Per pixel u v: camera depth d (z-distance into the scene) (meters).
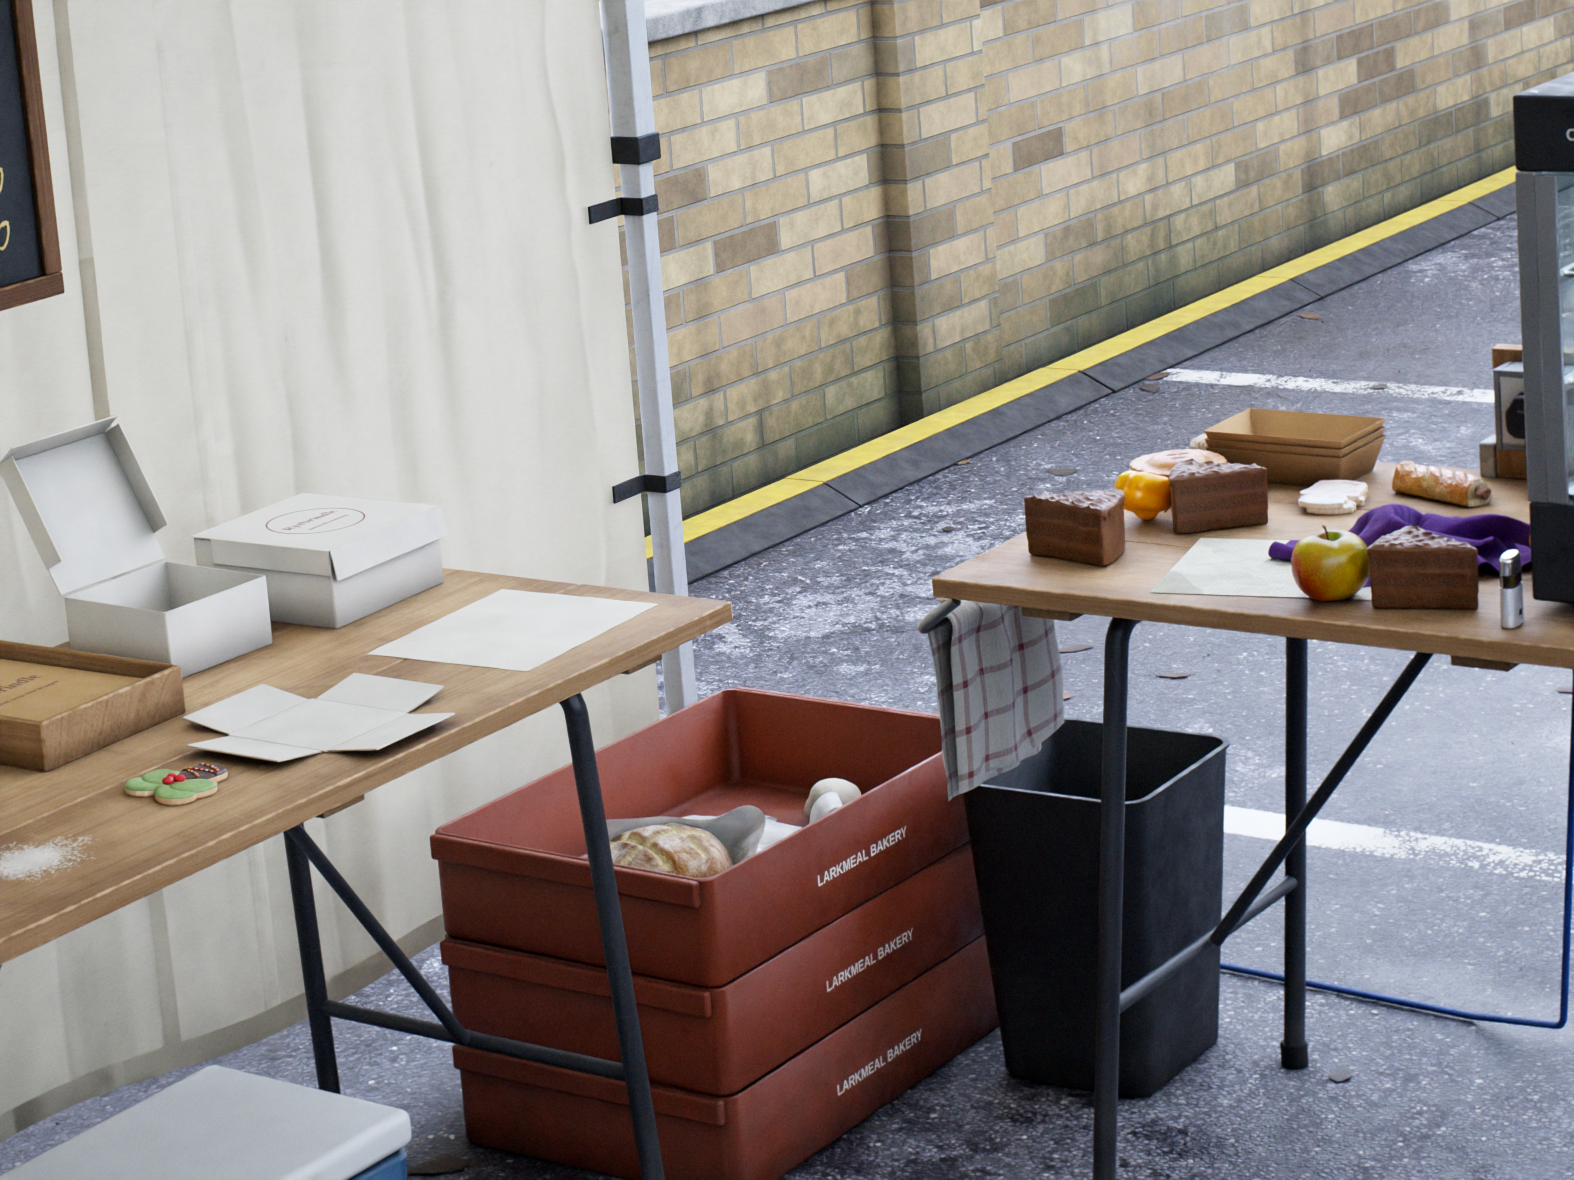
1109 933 3.979
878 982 4.370
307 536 3.993
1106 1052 4.006
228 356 4.300
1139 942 4.302
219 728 3.614
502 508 4.745
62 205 4.094
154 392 4.213
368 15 4.492
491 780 4.754
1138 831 4.267
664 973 4.152
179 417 4.244
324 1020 4.216
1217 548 3.959
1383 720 3.986
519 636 3.857
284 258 4.371
